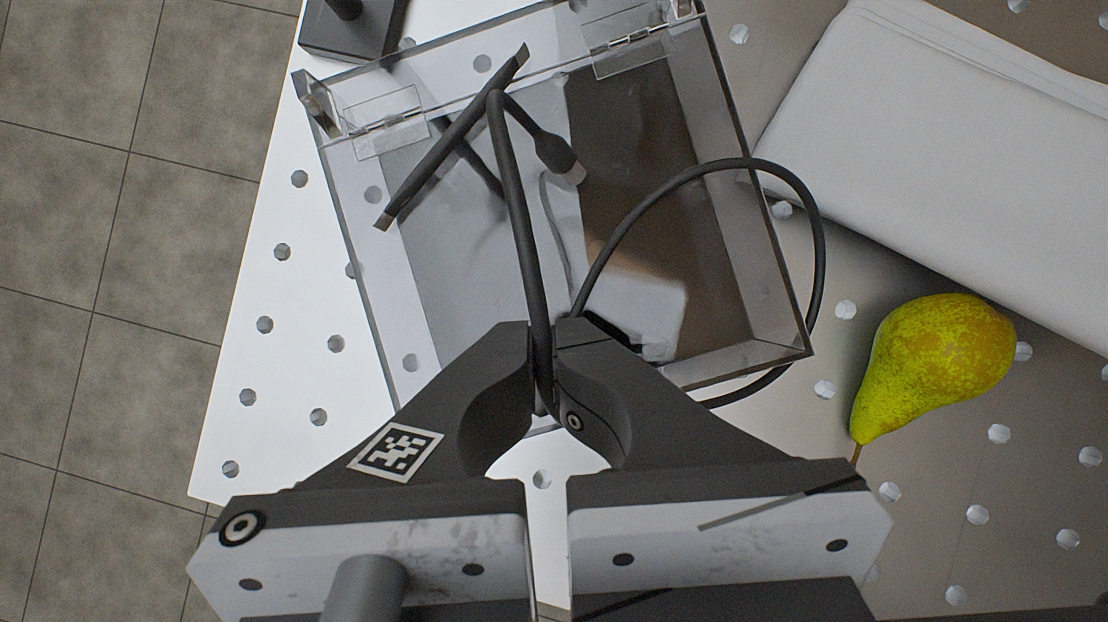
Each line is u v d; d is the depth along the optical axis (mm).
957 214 241
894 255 292
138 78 1155
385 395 317
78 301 1167
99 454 1162
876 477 292
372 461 85
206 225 1141
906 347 250
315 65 321
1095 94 243
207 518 1140
